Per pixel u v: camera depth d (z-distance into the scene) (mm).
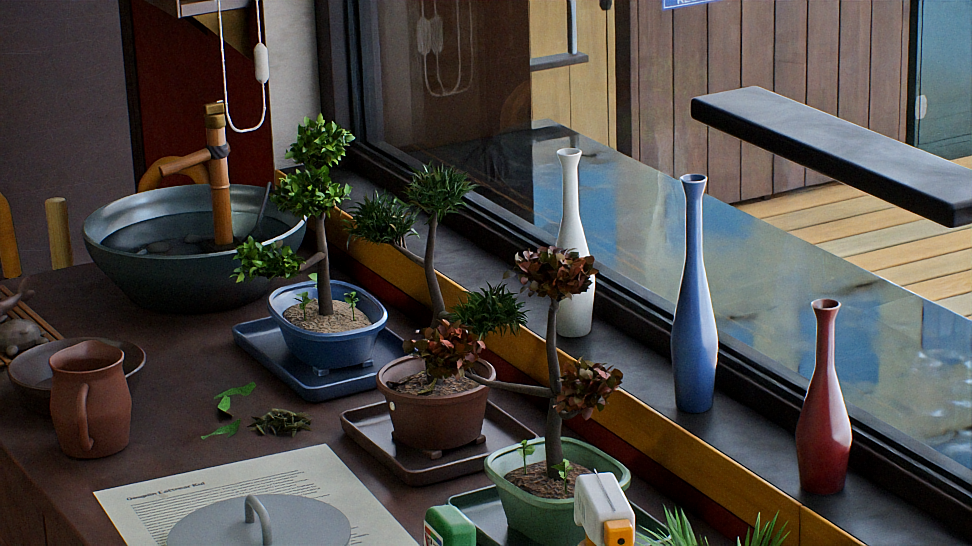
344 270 2457
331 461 2009
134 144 2993
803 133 1490
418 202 1936
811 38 5118
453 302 2230
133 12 2903
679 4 4922
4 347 2247
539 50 4781
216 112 2358
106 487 1975
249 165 2646
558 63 2822
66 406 2010
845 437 1754
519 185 2530
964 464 1834
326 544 1840
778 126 1506
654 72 4944
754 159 5141
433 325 1986
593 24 4825
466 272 2252
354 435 2034
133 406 2136
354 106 2555
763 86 5094
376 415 2079
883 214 5104
